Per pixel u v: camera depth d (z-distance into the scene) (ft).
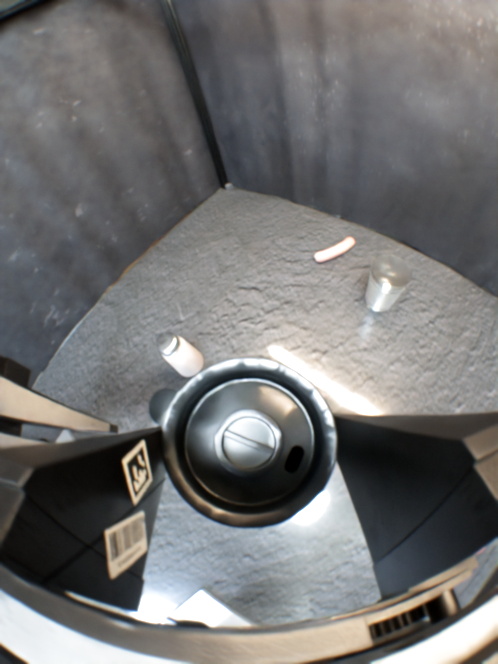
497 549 0.555
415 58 0.547
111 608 2.501
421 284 1.489
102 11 0.494
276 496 0.315
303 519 1.018
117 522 0.174
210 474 0.333
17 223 1.129
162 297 1.878
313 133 1.424
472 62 0.341
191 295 1.824
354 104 1.039
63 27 0.435
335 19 0.560
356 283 1.597
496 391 1.031
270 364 0.360
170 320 1.755
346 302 1.545
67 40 0.542
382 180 1.388
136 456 0.247
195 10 0.747
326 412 0.329
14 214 1.081
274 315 1.605
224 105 1.564
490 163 0.731
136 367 1.628
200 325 1.682
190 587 0.894
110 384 1.606
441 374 1.191
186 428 0.365
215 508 0.292
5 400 0.274
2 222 1.030
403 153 1.124
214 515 0.285
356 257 1.700
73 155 1.194
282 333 1.534
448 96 0.617
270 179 2.080
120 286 2.058
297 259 1.790
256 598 0.823
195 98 1.545
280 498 0.316
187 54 1.151
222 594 0.857
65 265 1.619
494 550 0.562
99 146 1.312
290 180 1.927
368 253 1.698
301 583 0.834
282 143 1.643
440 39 0.350
